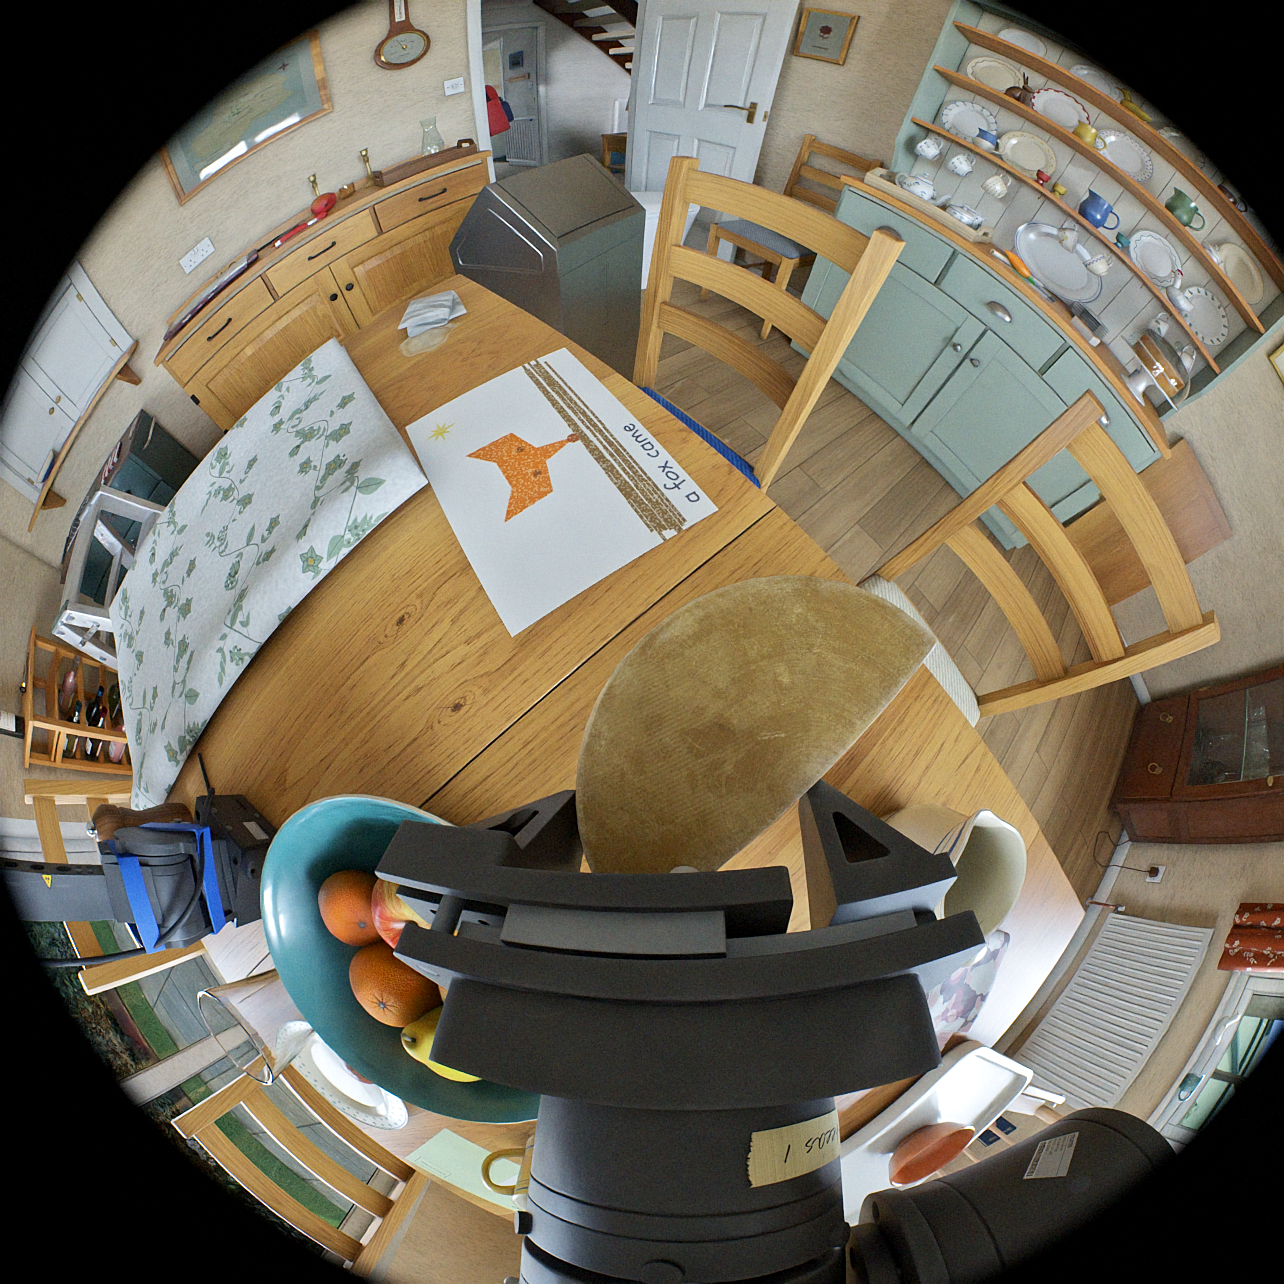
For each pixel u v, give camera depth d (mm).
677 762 113
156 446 546
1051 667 500
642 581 336
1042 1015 741
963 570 1279
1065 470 880
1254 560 433
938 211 585
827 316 1194
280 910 161
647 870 103
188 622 258
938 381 1062
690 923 59
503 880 65
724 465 374
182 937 76
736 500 365
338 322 860
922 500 1336
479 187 756
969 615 1234
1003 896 191
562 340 406
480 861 69
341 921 176
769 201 332
